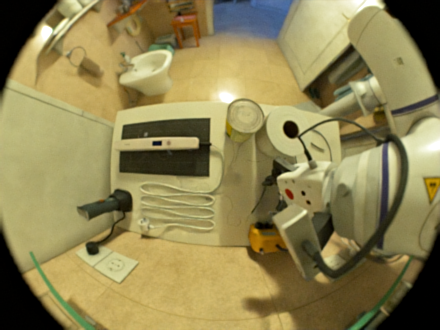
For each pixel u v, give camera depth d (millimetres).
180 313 99
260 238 245
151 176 336
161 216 331
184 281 180
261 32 1209
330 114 723
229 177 332
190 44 1211
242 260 261
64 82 284
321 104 1160
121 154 336
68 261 85
